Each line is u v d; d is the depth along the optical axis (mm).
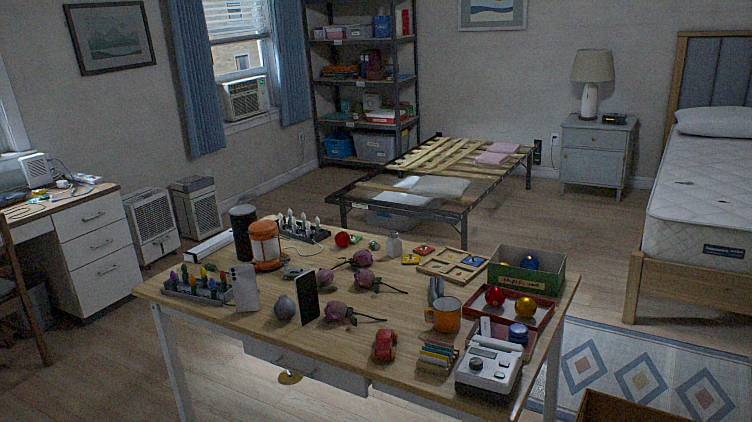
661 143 4270
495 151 4472
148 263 3626
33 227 2654
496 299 1584
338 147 5419
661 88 4130
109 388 2514
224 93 4392
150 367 2643
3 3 2927
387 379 1359
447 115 5152
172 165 4043
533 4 4390
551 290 1654
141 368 2640
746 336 2573
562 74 4470
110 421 2309
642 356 2478
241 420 2265
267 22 4732
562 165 4315
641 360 2453
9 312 2500
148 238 3591
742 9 3702
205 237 4054
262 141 4855
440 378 1342
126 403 2409
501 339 1440
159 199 3623
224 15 4341
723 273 2406
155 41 3766
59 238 2774
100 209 2947
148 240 3583
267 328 1599
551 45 4433
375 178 5180
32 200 2847
